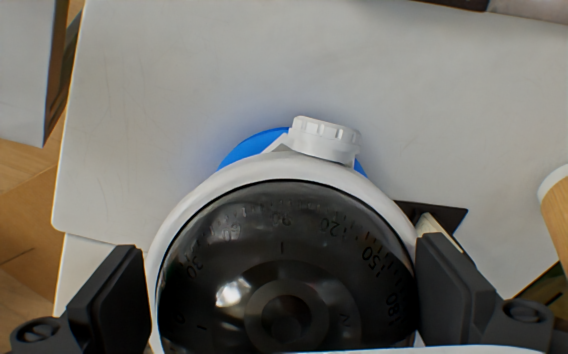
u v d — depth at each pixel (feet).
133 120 1.252
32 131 1.535
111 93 1.191
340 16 1.080
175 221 0.483
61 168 1.354
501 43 1.139
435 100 1.251
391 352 0.241
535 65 1.185
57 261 5.889
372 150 1.361
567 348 0.293
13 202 5.141
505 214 1.582
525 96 1.251
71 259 1.644
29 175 4.905
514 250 1.726
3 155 4.702
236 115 1.258
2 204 5.155
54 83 1.527
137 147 1.315
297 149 0.529
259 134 1.298
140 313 0.435
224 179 0.477
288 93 1.218
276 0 1.048
